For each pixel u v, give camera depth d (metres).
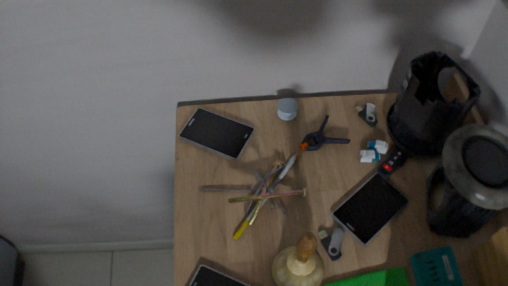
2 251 1.297
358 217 0.661
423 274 0.608
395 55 0.757
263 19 0.661
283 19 0.664
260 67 0.759
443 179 0.707
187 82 0.775
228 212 0.676
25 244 1.411
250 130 0.759
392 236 0.650
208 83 0.783
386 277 0.603
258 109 0.797
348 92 0.844
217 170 0.721
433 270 0.611
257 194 0.689
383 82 0.824
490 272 0.565
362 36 0.709
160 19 0.638
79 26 0.626
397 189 0.690
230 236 0.652
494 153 0.554
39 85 0.729
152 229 1.369
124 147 0.939
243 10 0.641
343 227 0.657
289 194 0.673
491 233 0.647
